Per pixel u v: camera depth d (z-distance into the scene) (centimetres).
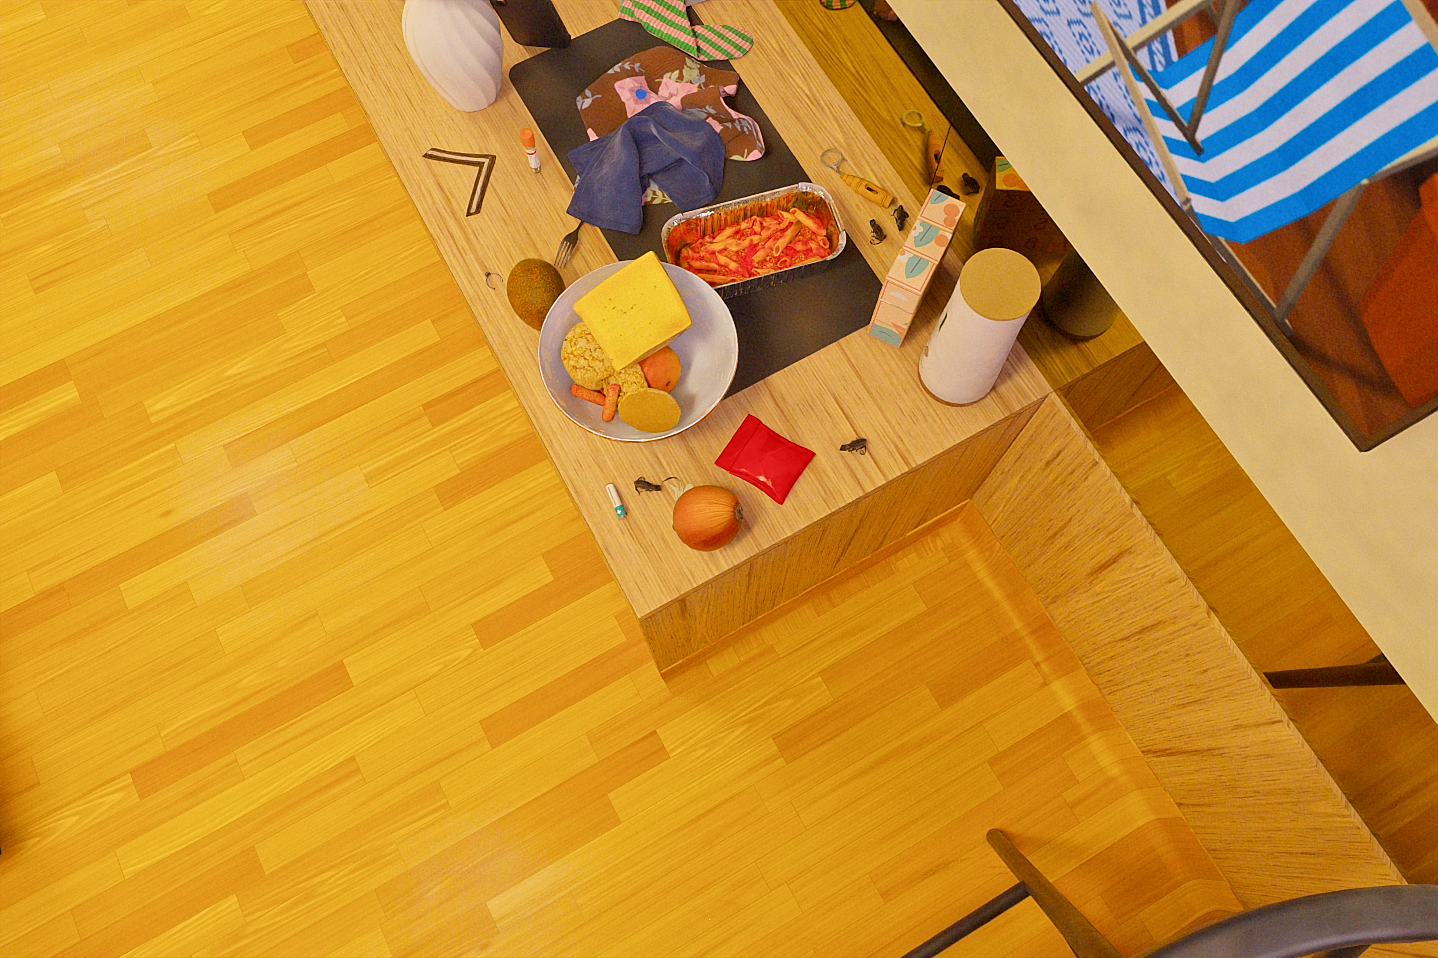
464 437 184.1
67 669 171.2
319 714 168.9
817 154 139.7
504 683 170.4
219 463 182.6
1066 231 100.2
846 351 130.5
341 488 181.1
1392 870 111.1
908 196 137.6
